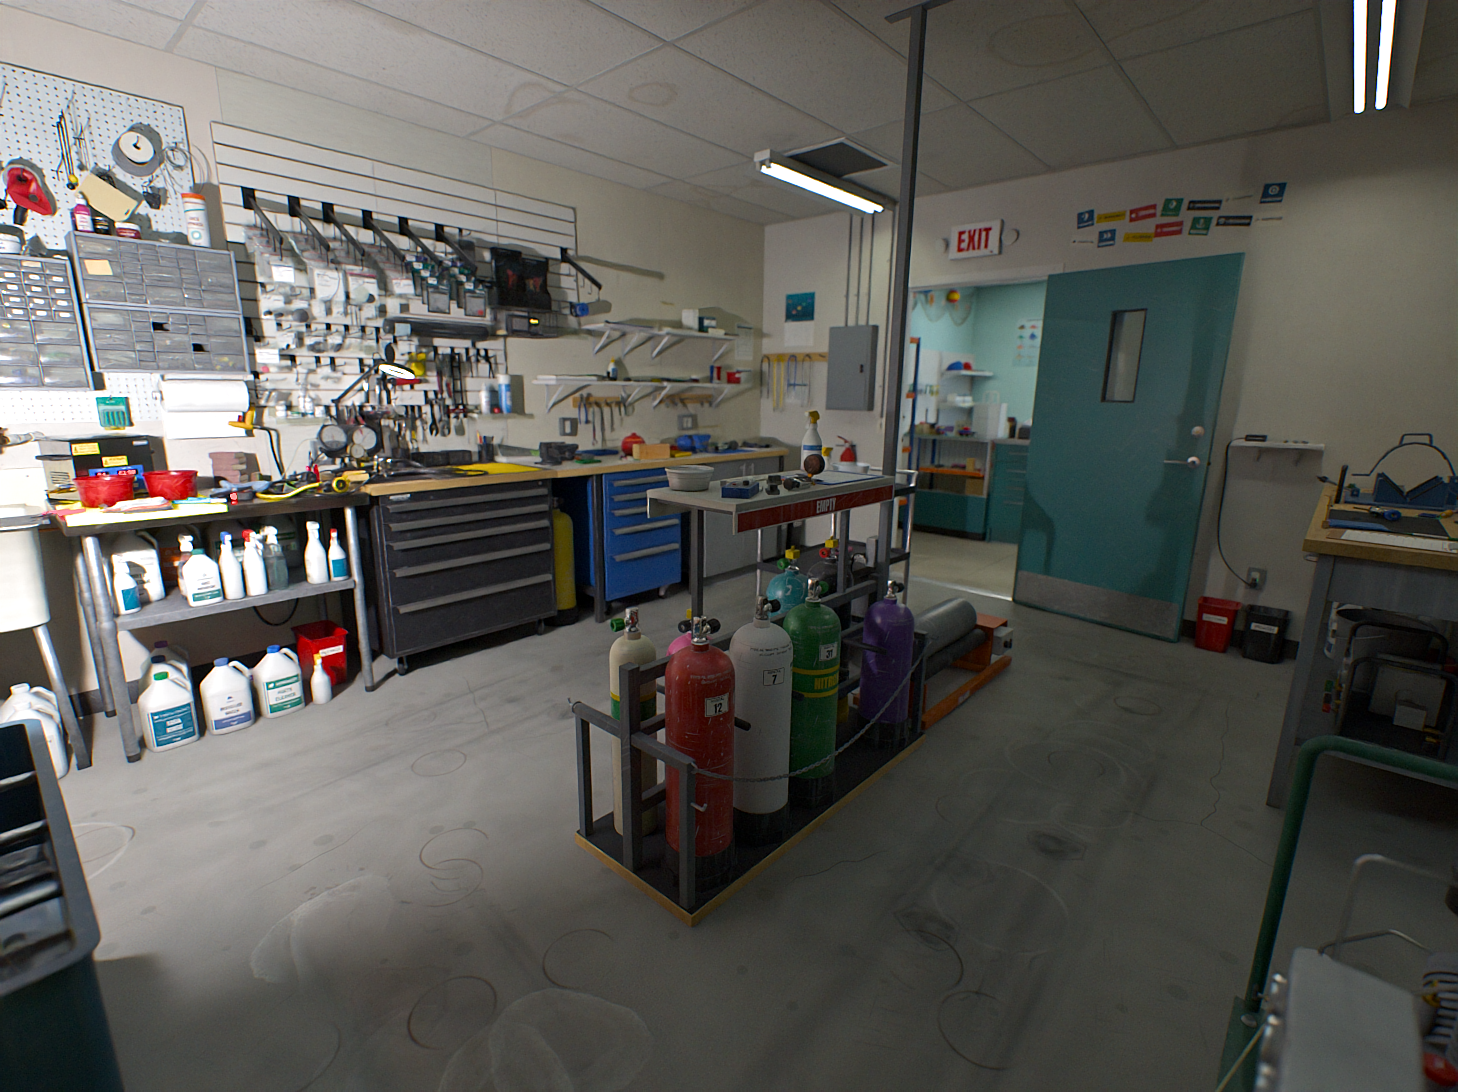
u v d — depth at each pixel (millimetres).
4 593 2188
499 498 3346
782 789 2010
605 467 3803
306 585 2825
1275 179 3351
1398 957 1690
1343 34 2302
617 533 3938
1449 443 3100
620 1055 1414
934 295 7623
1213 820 2224
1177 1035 1476
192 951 1657
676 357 4915
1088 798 2336
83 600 2677
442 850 2029
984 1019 1507
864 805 2278
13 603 2209
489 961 1640
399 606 3093
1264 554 3612
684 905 1761
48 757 1347
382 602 3065
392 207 3352
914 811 2249
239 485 2755
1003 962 1658
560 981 1588
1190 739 2746
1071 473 4089
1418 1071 706
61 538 2676
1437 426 3117
